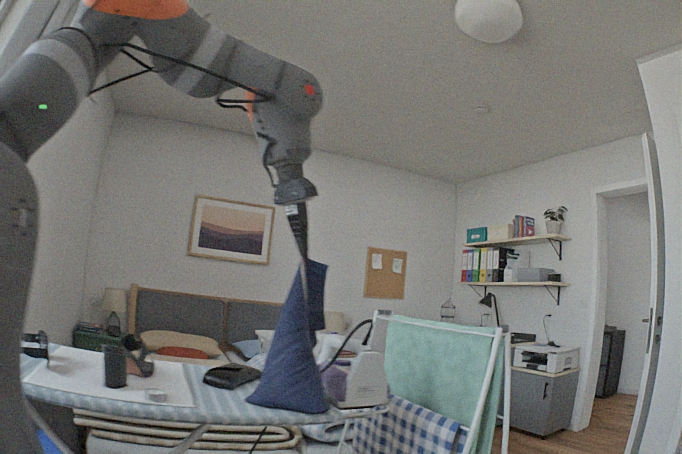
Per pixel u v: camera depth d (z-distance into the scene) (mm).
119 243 2773
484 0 1345
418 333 1143
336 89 2487
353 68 2202
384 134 3205
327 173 3703
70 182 1934
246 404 655
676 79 1298
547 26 1516
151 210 2927
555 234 2820
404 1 1543
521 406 2620
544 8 1392
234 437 1140
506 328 839
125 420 977
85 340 2248
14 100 299
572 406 2537
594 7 1269
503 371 2814
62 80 348
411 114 2771
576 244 2876
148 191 2925
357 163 3863
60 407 989
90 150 2282
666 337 1284
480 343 909
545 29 1543
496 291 3648
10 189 255
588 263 2739
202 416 561
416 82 2299
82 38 377
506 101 2366
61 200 1802
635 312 3490
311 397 651
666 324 1300
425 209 4194
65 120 392
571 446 2159
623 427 2321
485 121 2722
